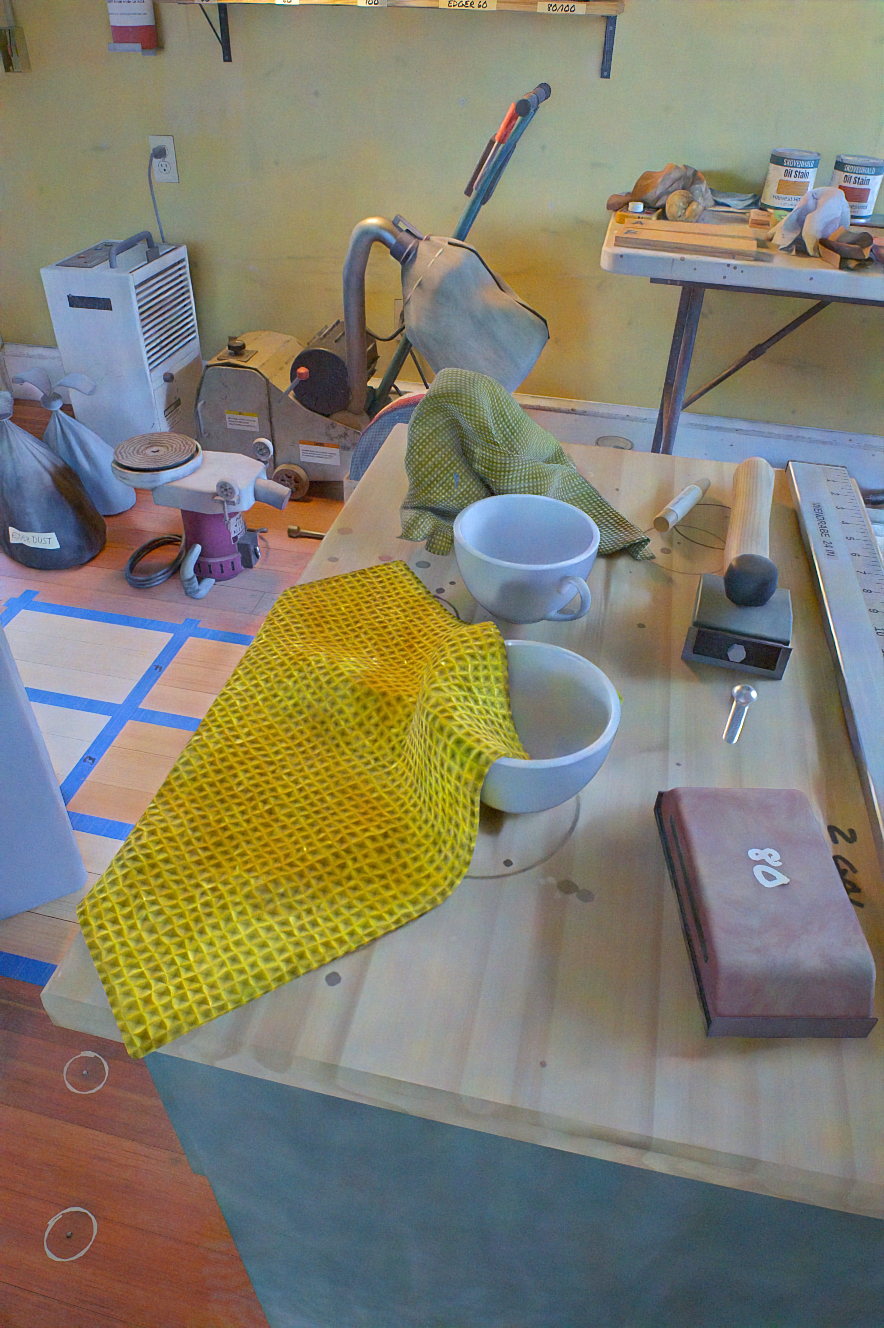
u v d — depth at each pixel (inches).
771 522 27.66
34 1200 39.61
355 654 21.54
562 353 93.88
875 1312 17.26
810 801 18.38
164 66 84.44
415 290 73.15
